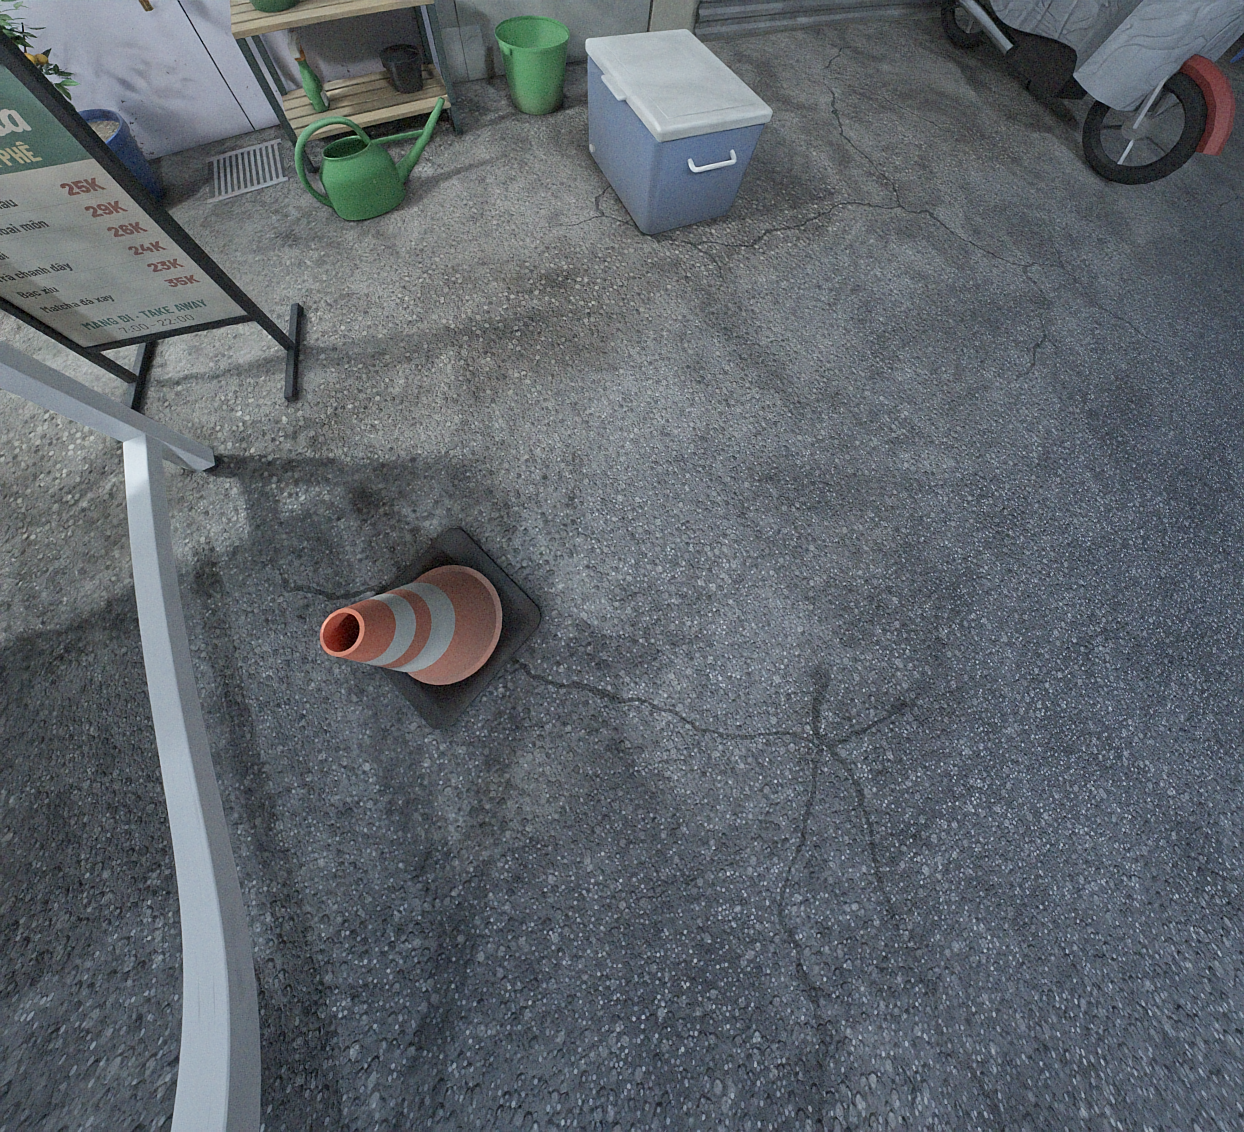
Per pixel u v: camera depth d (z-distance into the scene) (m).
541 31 1.635
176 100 1.297
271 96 1.187
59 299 0.727
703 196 1.387
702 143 1.193
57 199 0.595
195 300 0.847
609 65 1.236
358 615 0.462
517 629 0.828
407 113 1.438
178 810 0.484
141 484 0.687
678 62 1.280
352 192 1.246
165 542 0.668
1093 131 2.032
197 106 1.343
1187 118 1.655
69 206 0.611
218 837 0.489
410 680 0.760
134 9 1.079
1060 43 2.008
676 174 1.250
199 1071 0.388
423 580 0.719
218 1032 0.399
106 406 0.666
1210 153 1.610
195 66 1.261
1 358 0.509
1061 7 1.898
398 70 1.402
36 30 0.993
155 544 0.645
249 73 1.359
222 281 0.826
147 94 1.240
